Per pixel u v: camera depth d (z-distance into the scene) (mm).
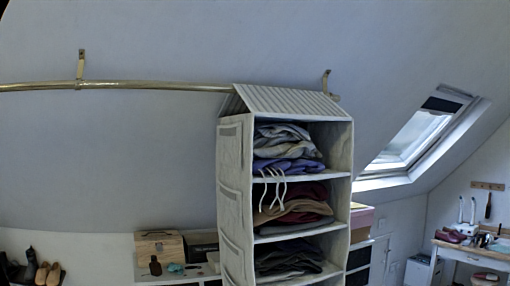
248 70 830
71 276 1152
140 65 673
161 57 683
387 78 1067
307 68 901
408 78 1108
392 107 1241
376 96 1137
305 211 777
